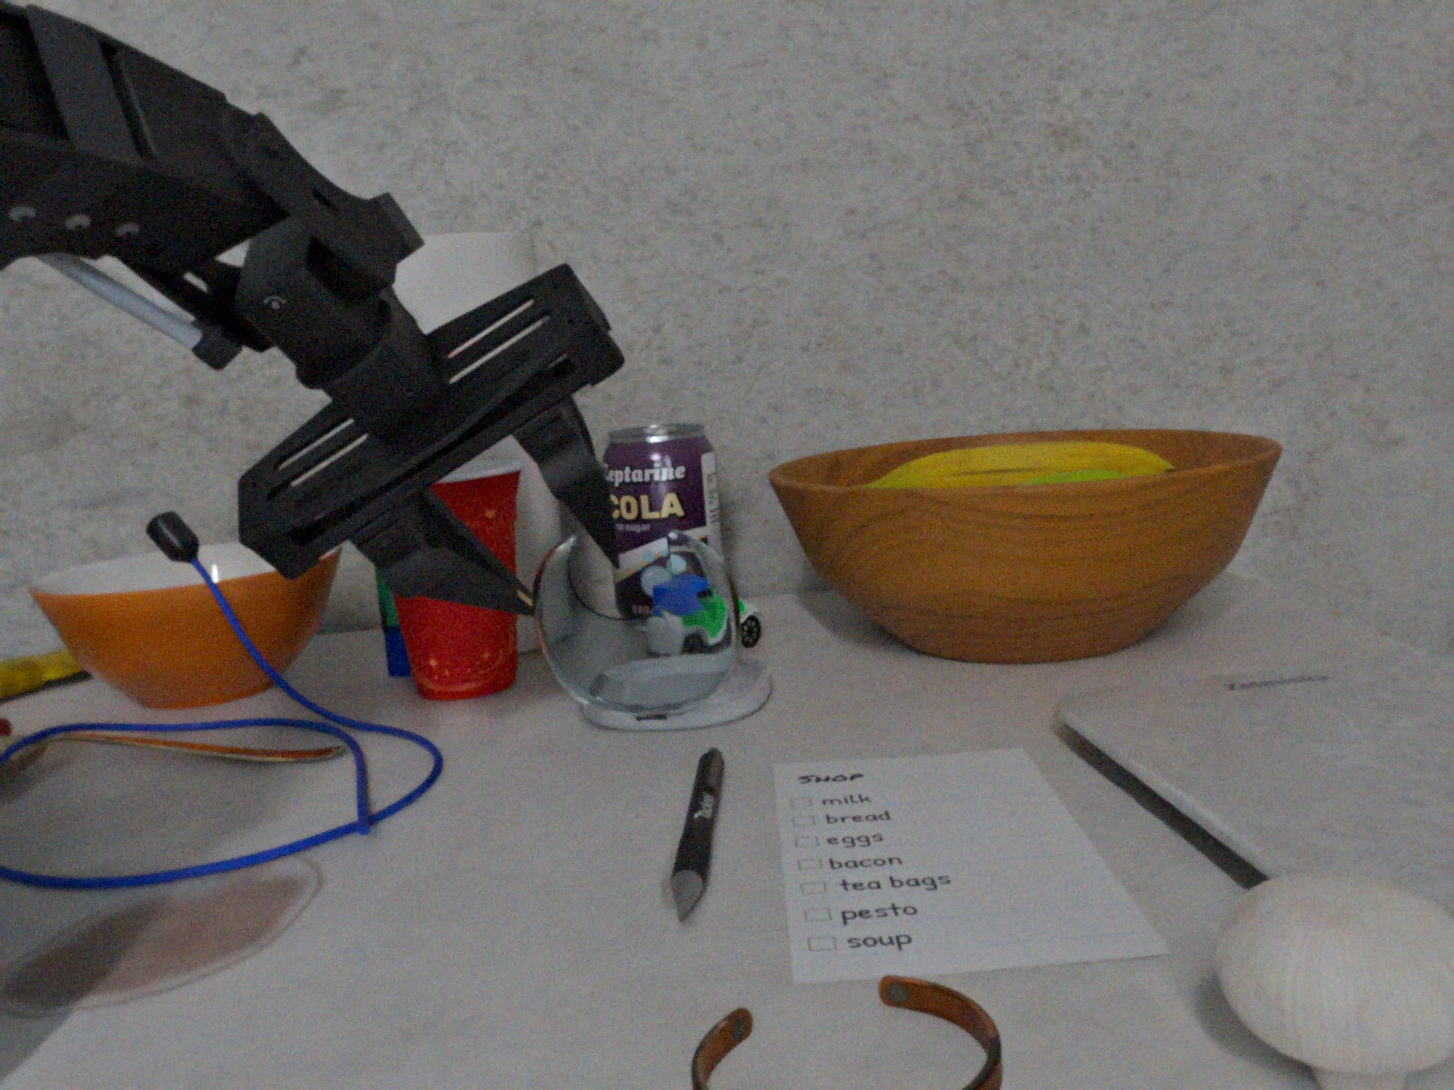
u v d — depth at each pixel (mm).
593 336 426
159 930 372
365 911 374
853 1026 291
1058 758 456
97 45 318
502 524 593
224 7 738
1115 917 332
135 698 619
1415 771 372
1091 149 777
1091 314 793
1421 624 836
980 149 773
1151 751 405
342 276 400
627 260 772
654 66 756
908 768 457
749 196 770
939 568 538
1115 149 778
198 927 372
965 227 780
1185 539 531
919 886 360
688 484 691
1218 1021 282
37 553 781
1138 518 515
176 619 580
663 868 387
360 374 415
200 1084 289
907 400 795
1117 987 299
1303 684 463
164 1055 303
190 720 601
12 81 294
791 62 759
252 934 364
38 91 301
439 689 596
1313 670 479
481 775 488
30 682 674
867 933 335
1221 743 408
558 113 757
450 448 440
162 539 572
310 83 747
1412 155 788
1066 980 304
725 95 760
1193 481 514
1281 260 794
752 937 338
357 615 798
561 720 552
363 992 325
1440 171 790
